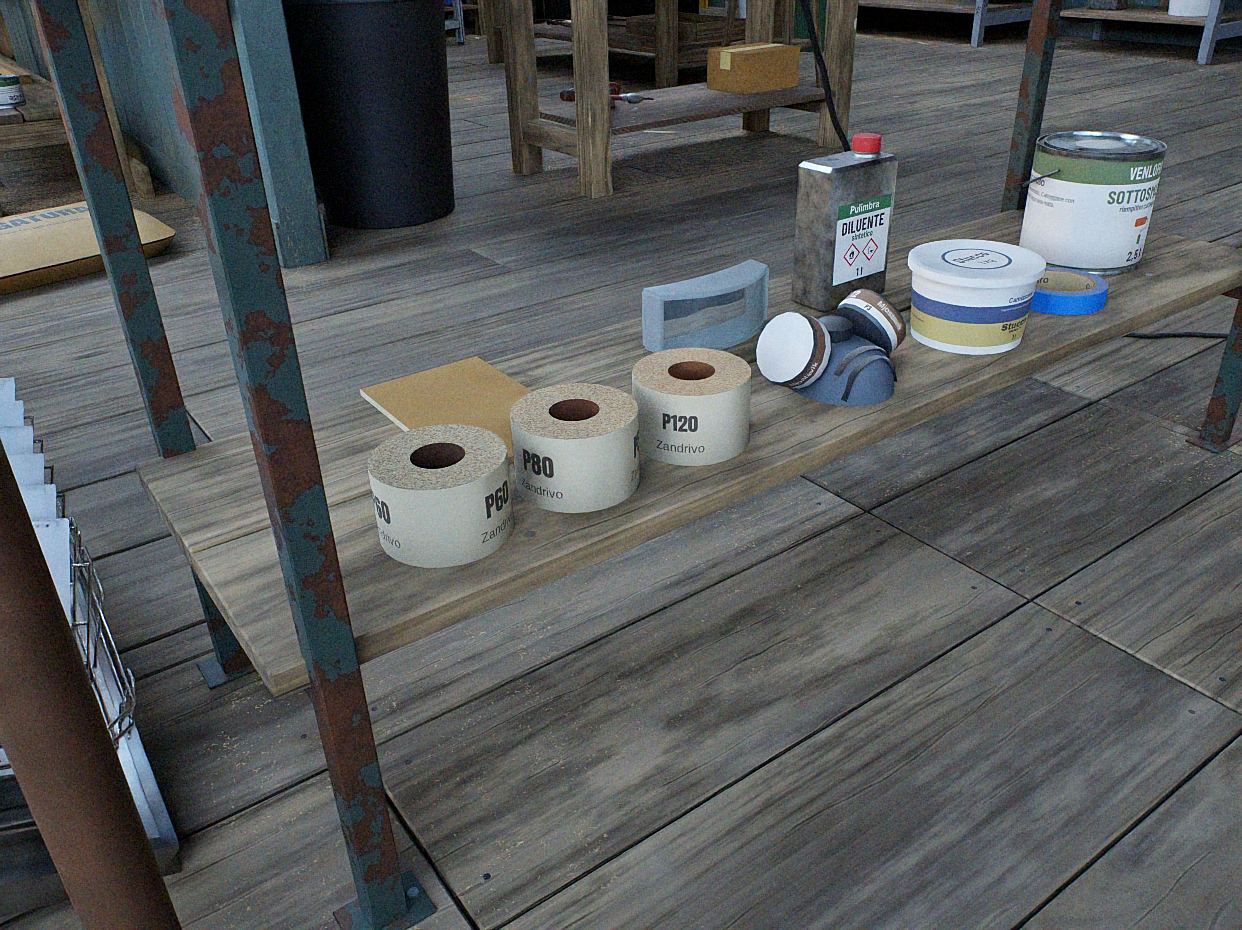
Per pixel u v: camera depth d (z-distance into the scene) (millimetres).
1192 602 1156
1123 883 832
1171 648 1087
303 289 2207
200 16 487
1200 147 3153
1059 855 858
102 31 3163
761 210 2664
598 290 2146
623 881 848
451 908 830
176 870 865
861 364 1005
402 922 814
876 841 876
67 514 1399
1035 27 1499
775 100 3074
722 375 918
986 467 1440
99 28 3185
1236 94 3930
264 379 575
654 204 2746
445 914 825
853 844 874
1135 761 948
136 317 893
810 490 1398
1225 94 3937
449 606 750
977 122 3597
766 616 1155
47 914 836
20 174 3300
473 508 770
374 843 768
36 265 2226
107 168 835
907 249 1455
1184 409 1582
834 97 3216
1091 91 4077
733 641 1118
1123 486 1384
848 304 1056
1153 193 1304
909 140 3367
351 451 959
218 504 879
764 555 1263
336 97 2435
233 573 786
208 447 974
